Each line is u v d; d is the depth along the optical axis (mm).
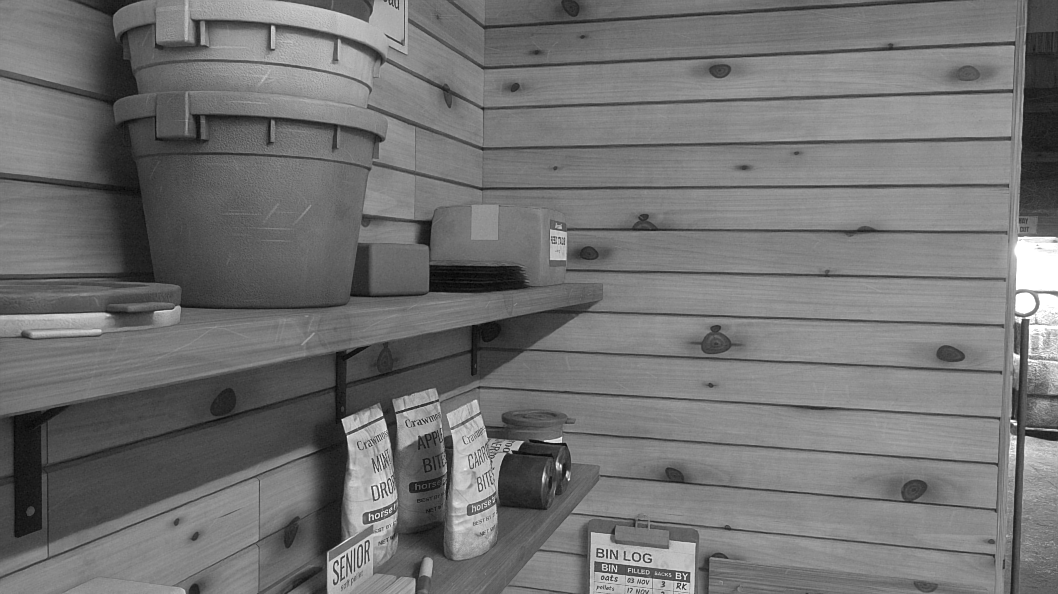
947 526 1658
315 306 811
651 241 1793
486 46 1876
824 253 1701
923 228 1651
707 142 1755
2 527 751
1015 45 1596
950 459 1654
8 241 749
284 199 770
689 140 1765
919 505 1672
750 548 1761
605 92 1808
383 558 1221
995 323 1622
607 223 1817
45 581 797
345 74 801
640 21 1783
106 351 497
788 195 1716
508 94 1866
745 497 1760
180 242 772
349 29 783
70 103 809
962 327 1638
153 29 747
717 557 1780
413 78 1534
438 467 1389
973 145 1622
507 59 1864
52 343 466
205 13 730
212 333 589
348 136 802
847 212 1687
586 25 1814
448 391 1733
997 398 1626
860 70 1671
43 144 781
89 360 485
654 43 1777
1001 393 1624
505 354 1889
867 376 1688
